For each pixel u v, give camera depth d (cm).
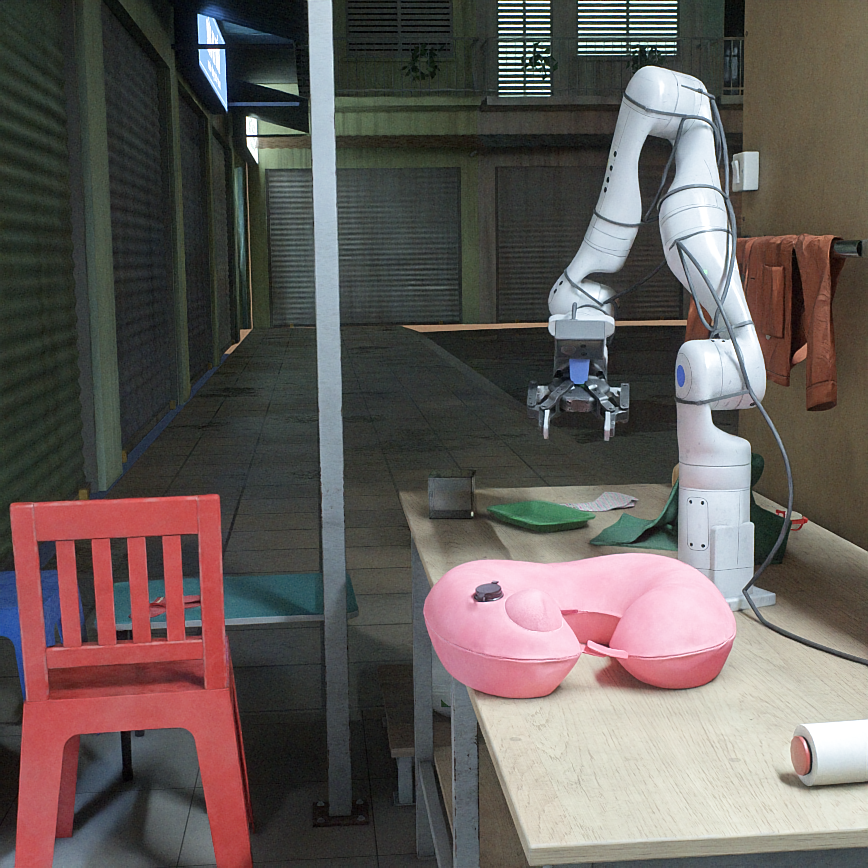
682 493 172.7
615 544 209.3
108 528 227.8
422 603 259.4
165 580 232.5
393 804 292.8
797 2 229.4
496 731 128.7
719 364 167.3
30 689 233.6
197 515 229.7
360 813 286.9
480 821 231.3
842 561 196.9
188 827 282.6
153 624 299.6
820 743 112.7
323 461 275.1
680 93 182.9
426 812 265.0
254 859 267.0
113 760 321.2
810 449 228.9
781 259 205.5
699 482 170.1
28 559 226.8
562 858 104.0
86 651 233.7
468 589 144.7
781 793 112.9
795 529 218.4
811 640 157.2
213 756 239.4
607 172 190.9
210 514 229.8
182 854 269.8
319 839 275.8
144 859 267.8
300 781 306.5
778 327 206.8
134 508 227.5
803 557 199.8
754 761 120.1
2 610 298.3
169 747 329.2
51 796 235.2
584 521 222.3
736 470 169.4
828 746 112.6
